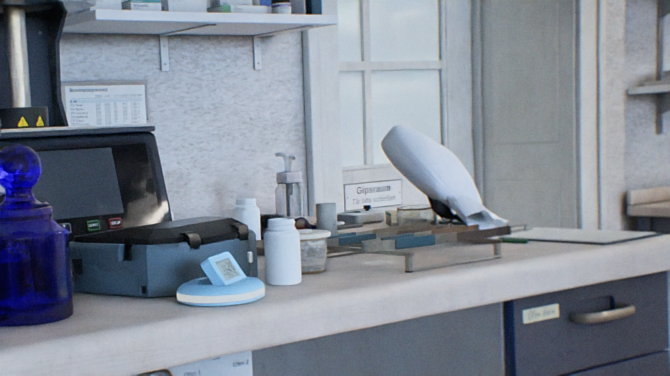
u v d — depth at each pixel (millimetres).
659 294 1716
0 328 1164
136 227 1377
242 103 2450
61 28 1854
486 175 3436
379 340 1743
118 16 1992
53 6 1755
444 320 1623
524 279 1484
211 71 2395
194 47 2364
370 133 3198
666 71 3286
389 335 1723
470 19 3417
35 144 1649
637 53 3316
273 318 1227
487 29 3383
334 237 1590
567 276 1538
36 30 1872
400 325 1700
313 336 1265
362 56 3173
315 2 2320
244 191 2466
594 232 1764
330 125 2589
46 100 1890
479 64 3405
